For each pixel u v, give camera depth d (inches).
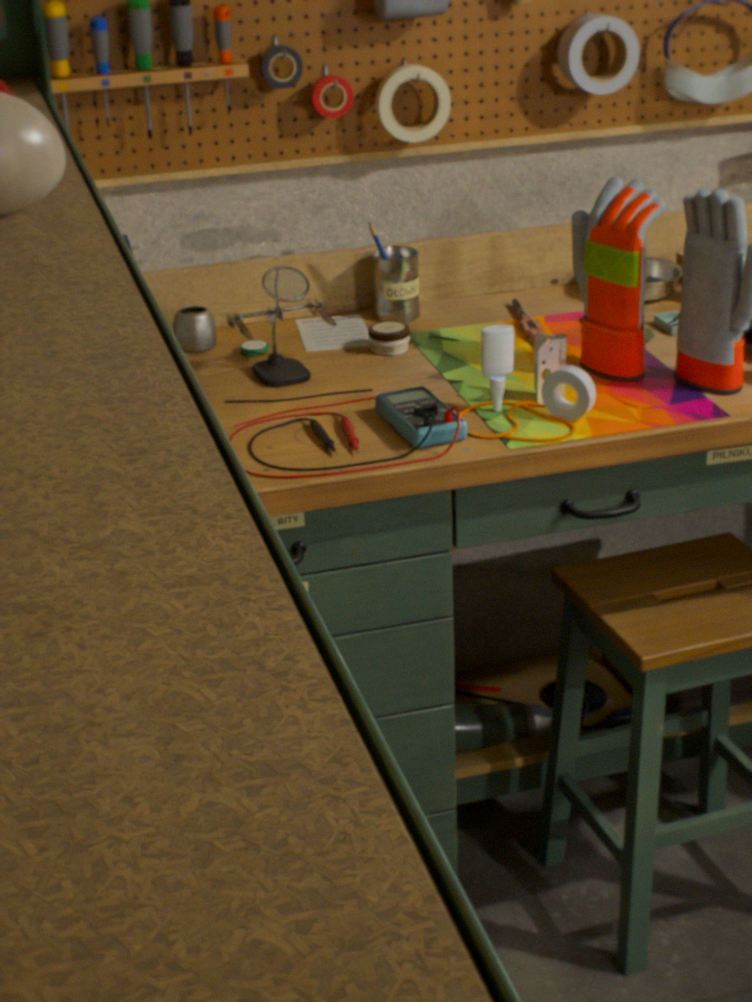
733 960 100.63
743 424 86.79
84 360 13.59
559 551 117.68
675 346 96.86
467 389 91.66
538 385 88.44
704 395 89.64
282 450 84.94
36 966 6.91
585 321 92.79
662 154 107.24
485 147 102.54
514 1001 6.60
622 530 118.42
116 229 17.07
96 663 9.15
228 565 10.17
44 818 7.86
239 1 94.94
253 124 98.08
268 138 98.68
